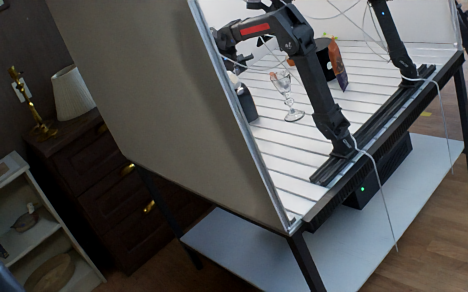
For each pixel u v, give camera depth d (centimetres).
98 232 206.5
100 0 119.8
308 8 227.9
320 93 126.7
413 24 190.7
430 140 212.2
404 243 190.3
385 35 150.5
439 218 196.3
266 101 189.1
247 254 182.2
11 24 208.8
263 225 127.2
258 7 148.7
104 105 167.5
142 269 225.2
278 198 112.6
